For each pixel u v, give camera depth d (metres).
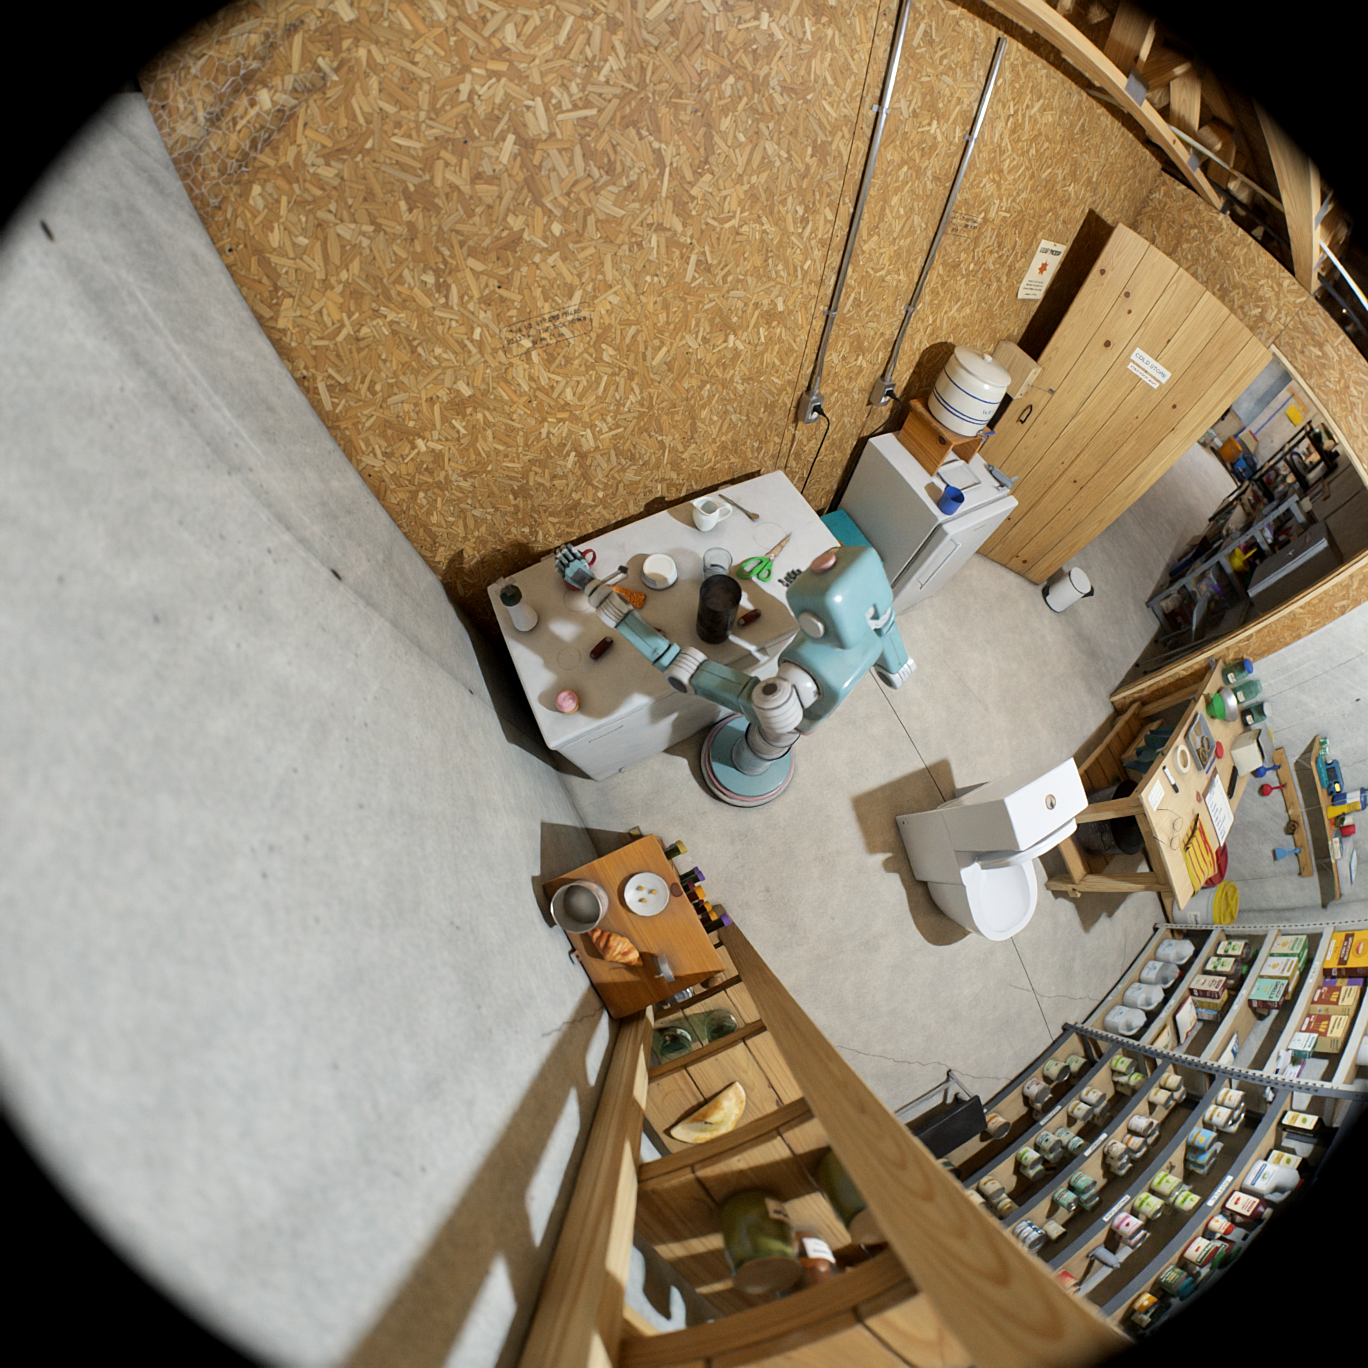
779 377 1.204
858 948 1.737
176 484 0.256
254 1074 0.137
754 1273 0.202
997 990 1.625
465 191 0.450
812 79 0.391
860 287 0.965
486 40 0.213
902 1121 1.406
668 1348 0.097
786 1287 0.190
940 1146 1.148
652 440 1.238
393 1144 0.193
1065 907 1.747
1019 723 2.091
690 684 0.956
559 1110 0.432
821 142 0.538
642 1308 0.199
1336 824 0.608
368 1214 0.122
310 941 0.263
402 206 0.420
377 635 0.693
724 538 1.398
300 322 0.490
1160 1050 0.907
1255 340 0.547
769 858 1.877
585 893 0.939
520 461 1.080
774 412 1.341
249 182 0.229
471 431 0.923
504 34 0.213
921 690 2.144
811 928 1.772
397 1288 0.082
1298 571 0.934
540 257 0.631
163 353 0.218
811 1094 0.373
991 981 1.644
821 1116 0.327
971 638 2.251
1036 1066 1.378
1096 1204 0.511
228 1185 0.063
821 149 0.555
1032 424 1.569
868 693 2.134
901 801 1.961
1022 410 1.541
